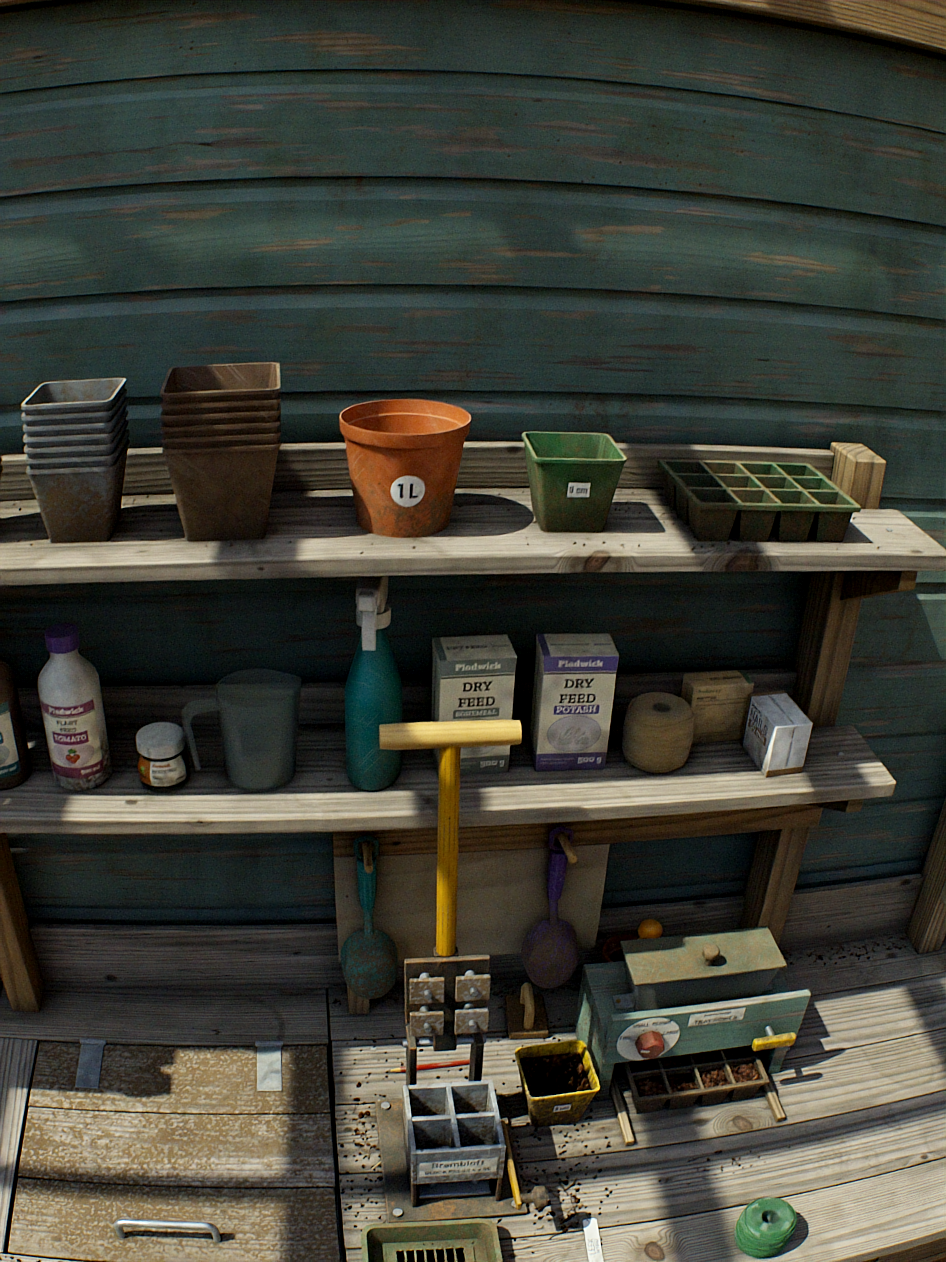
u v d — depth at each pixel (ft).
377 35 3.354
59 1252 3.497
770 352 4.071
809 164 3.744
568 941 4.577
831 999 5.064
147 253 3.591
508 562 3.493
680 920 5.174
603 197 3.743
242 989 5.015
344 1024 4.861
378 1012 4.947
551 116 3.566
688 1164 4.158
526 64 3.468
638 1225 3.868
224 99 3.382
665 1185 4.057
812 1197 3.955
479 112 3.530
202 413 3.256
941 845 5.165
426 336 3.879
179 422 3.252
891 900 5.363
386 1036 4.809
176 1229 3.706
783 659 4.708
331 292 3.780
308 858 4.835
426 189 3.653
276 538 3.535
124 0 3.148
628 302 3.935
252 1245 3.684
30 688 4.191
